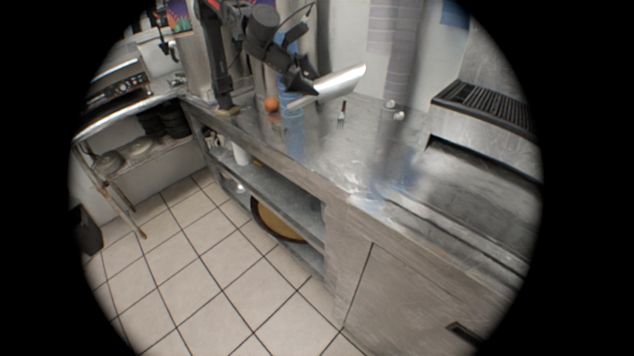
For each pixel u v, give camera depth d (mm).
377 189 389
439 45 632
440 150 440
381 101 871
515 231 277
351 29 818
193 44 820
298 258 1106
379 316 553
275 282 1183
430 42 647
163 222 1545
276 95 906
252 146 753
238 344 951
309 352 918
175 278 1212
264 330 999
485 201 327
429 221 329
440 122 430
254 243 1381
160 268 1261
